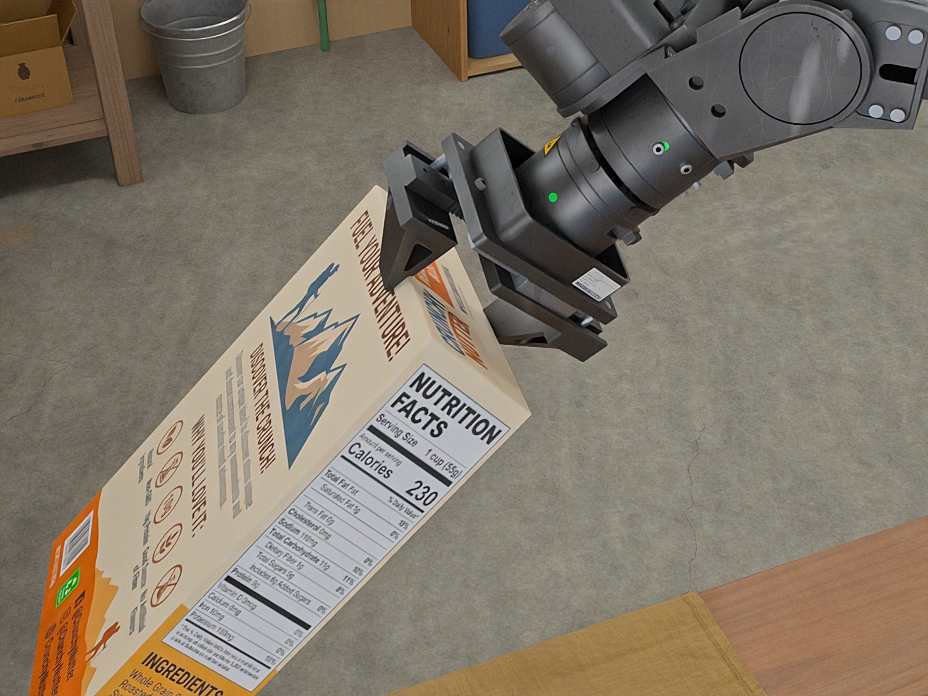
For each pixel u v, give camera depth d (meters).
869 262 2.980
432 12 3.782
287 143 3.454
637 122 0.600
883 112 0.545
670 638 1.021
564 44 0.587
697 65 0.552
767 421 2.571
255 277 2.985
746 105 0.553
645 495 2.421
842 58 0.526
